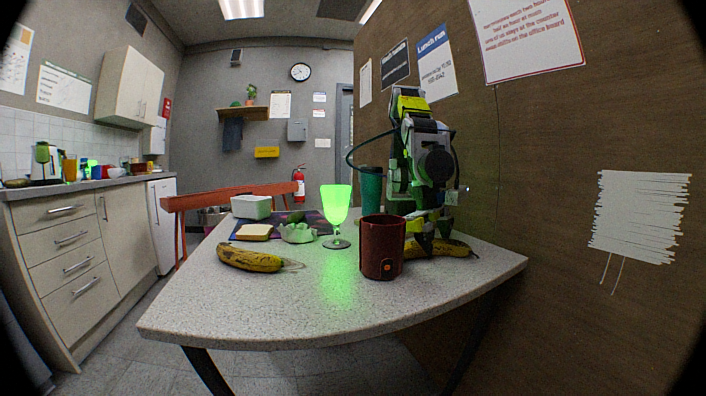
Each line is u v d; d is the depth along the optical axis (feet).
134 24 2.787
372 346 3.052
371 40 3.855
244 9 5.588
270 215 2.474
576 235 0.817
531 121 1.156
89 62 1.798
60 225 1.032
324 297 0.941
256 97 8.484
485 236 1.679
